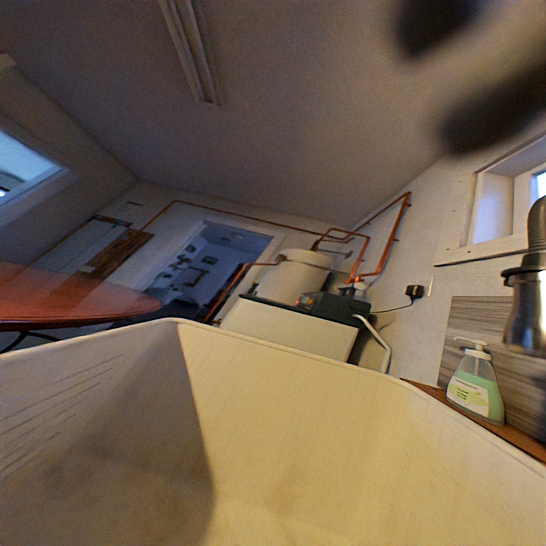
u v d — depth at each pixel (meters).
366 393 0.337
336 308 0.617
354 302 0.628
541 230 0.166
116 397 0.309
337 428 0.311
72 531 0.200
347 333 0.588
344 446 0.301
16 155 2.172
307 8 0.625
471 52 0.629
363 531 0.253
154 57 0.890
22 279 0.676
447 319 0.445
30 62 1.080
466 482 0.205
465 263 0.491
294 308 0.613
